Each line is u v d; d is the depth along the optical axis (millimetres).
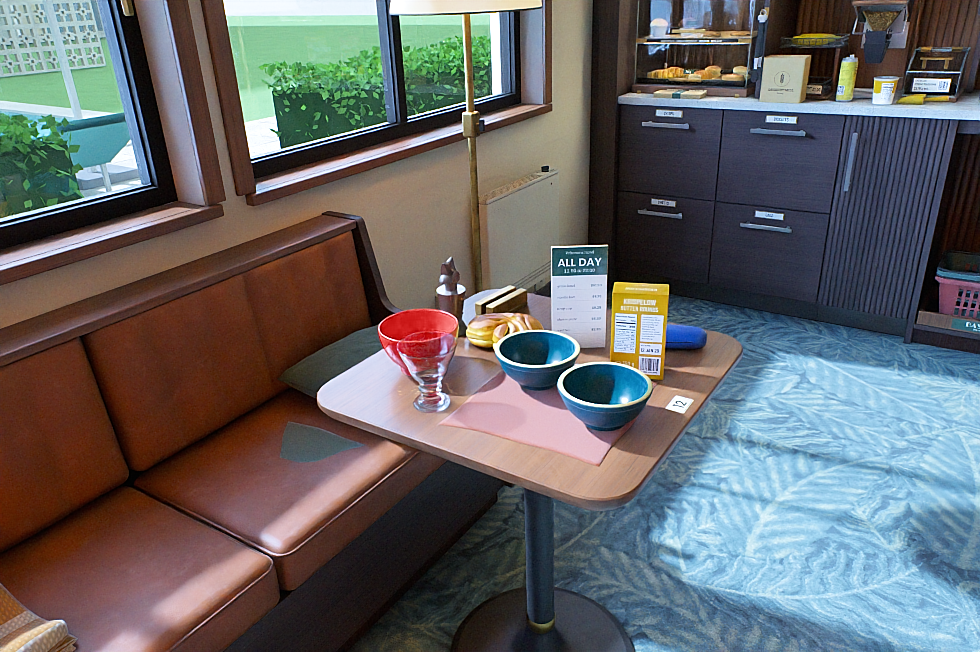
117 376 1590
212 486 1631
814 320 3307
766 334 3203
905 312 3038
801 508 2178
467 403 1322
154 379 1650
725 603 1866
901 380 2814
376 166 2299
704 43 3173
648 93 3372
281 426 1836
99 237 1651
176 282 1720
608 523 2147
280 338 1914
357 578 1676
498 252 2870
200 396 1740
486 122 2769
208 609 1325
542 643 1680
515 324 1513
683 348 1466
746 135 3124
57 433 1499
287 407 1915
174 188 1897
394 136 2536
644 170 3421
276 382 1935
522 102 3147
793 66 2927
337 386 1398
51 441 1494
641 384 1248
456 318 1435
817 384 2809
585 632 1769
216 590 1354
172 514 1556
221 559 1425
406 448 1737
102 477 1574
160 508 1576
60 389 1491
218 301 1767
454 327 1437
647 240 3538
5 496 1427
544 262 3193
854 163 2943
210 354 1757
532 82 3088
